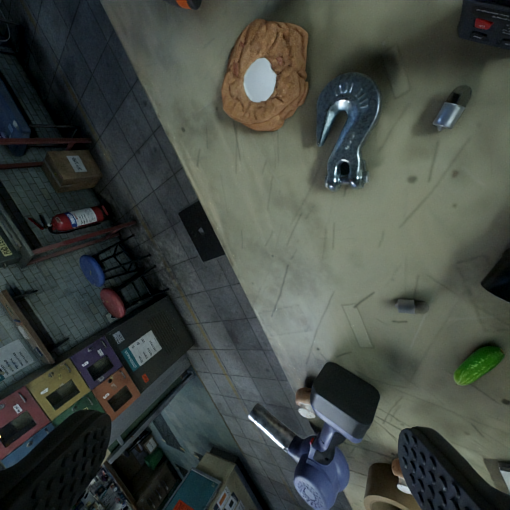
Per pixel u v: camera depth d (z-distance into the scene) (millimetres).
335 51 229
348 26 217
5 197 1843
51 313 1881
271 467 2630
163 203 1868
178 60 316
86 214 2081
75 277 2054
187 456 4021
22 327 1615
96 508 4064
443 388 302
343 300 327
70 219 1983
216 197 372
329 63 235
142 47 337
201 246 1830
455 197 225
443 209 233
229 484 2756
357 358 352
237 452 2935
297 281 354
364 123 222
